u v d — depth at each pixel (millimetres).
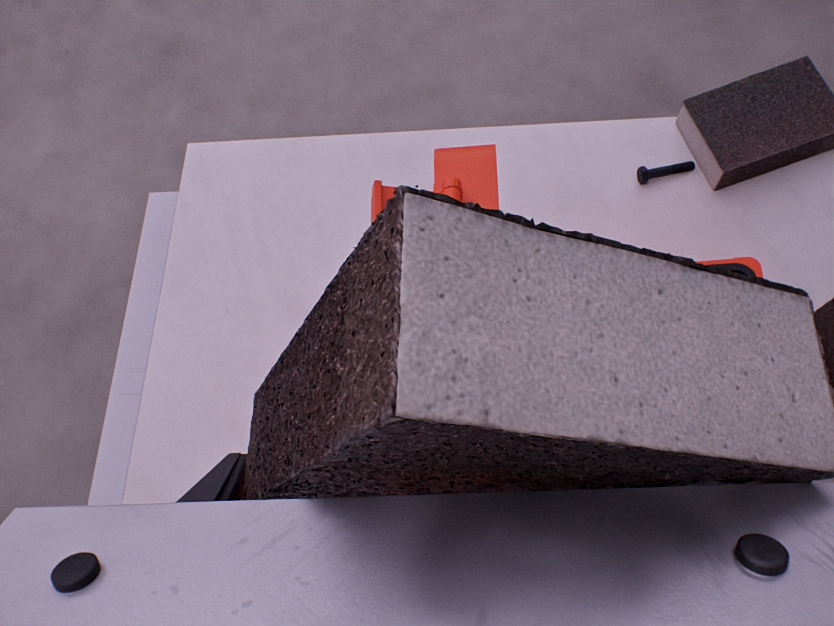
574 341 79
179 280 557
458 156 288
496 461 87
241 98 1503
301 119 1456
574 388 77
